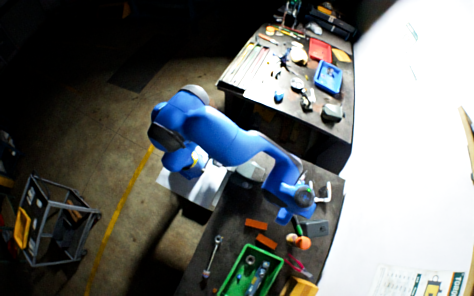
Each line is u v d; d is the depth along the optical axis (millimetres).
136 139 2018
